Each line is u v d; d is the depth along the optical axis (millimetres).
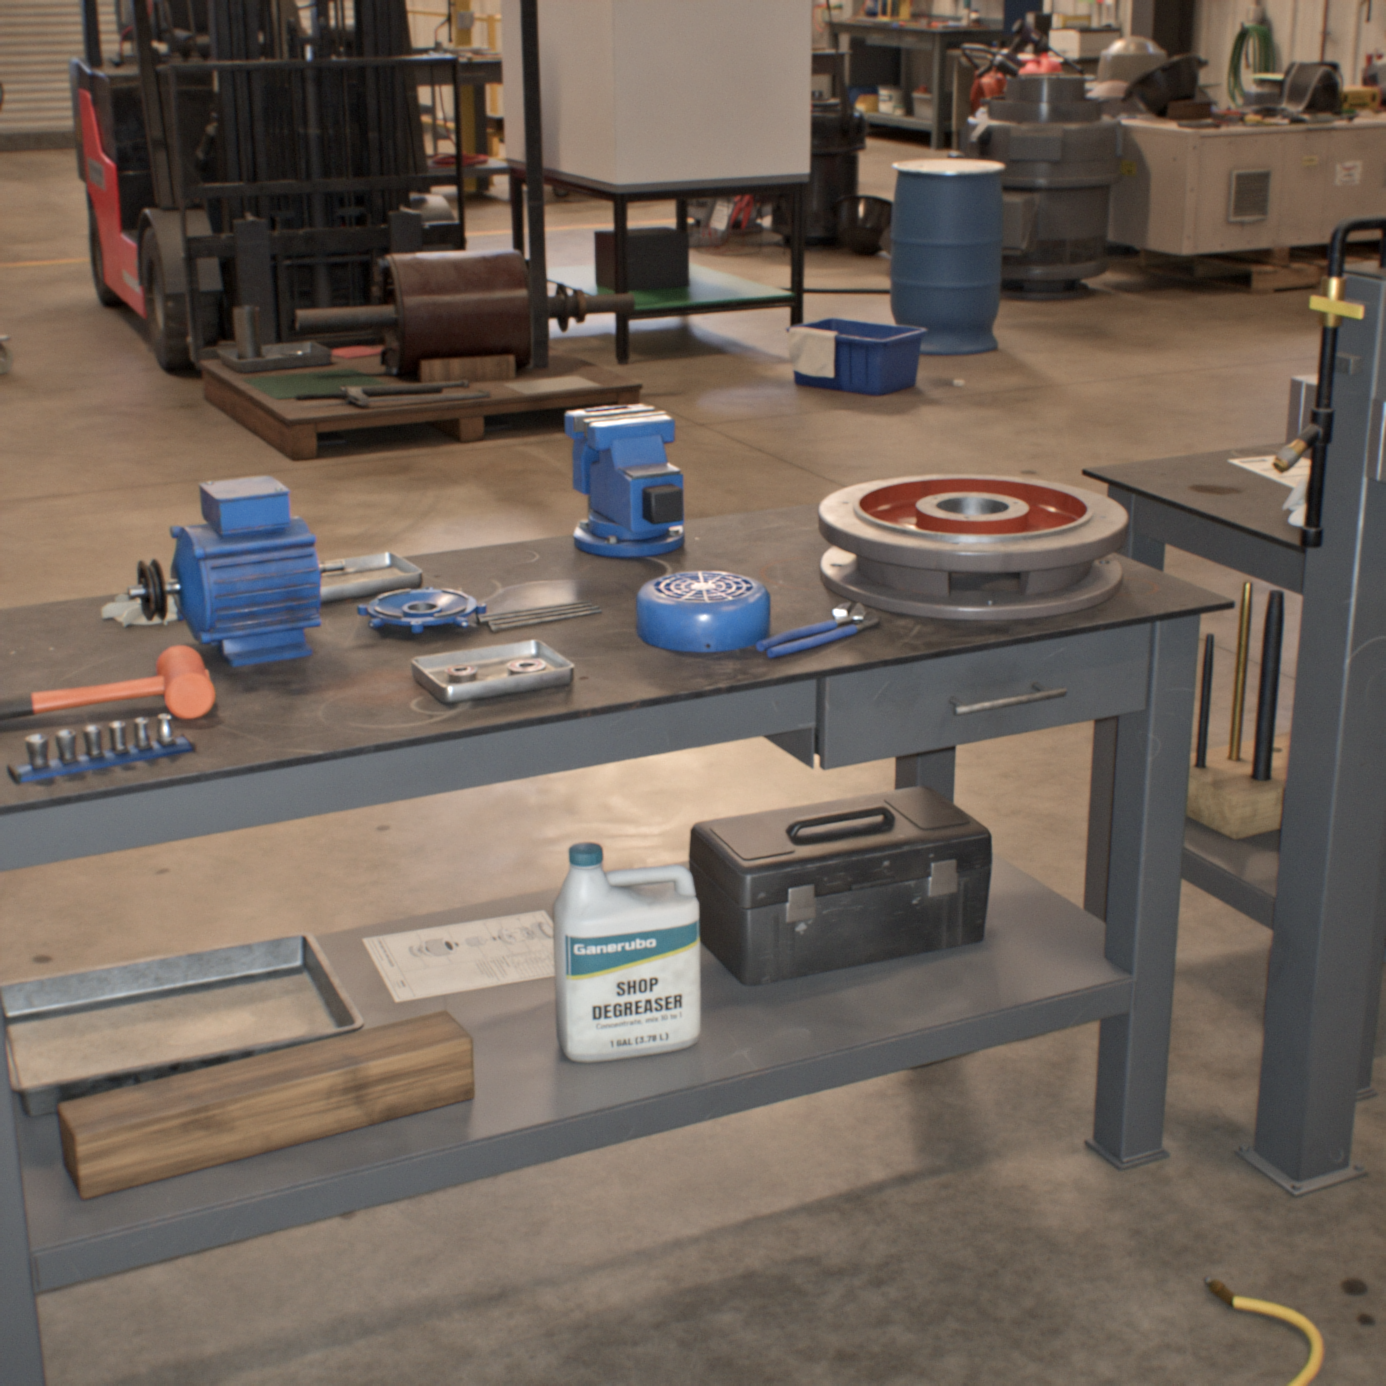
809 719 2789
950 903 3219
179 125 8829
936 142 17409
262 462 7515
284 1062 2753
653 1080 2889
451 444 7764
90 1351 2857
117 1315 2930
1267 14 14955
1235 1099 3457
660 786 4707
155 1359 2841
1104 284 11093
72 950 3966
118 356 9337
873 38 17991
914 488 3225
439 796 4657
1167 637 3013
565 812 4572
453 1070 2814
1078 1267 3029
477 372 8054
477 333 8008
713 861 3170
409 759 2555
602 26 8753
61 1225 2572
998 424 8047
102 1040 2987
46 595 6045
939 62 17215
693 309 9206
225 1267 3034
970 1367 2821
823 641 2825
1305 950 3117
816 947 3159
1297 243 10837
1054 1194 3202
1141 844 3106
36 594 6055
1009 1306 2944
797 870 3106
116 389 8684
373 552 6447
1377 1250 3066
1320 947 3092
